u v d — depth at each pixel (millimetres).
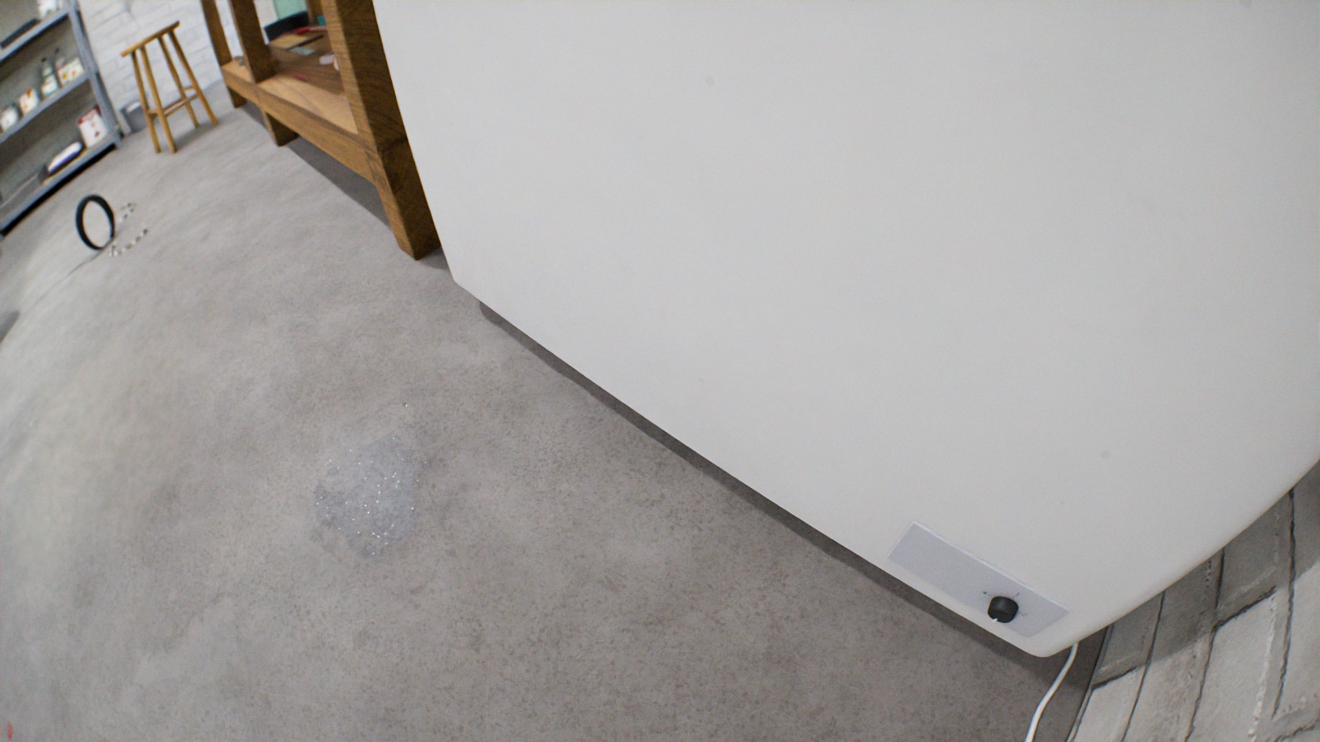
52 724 220
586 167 385
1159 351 174
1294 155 94
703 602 452
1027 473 262
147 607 391
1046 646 318
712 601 452
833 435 366
